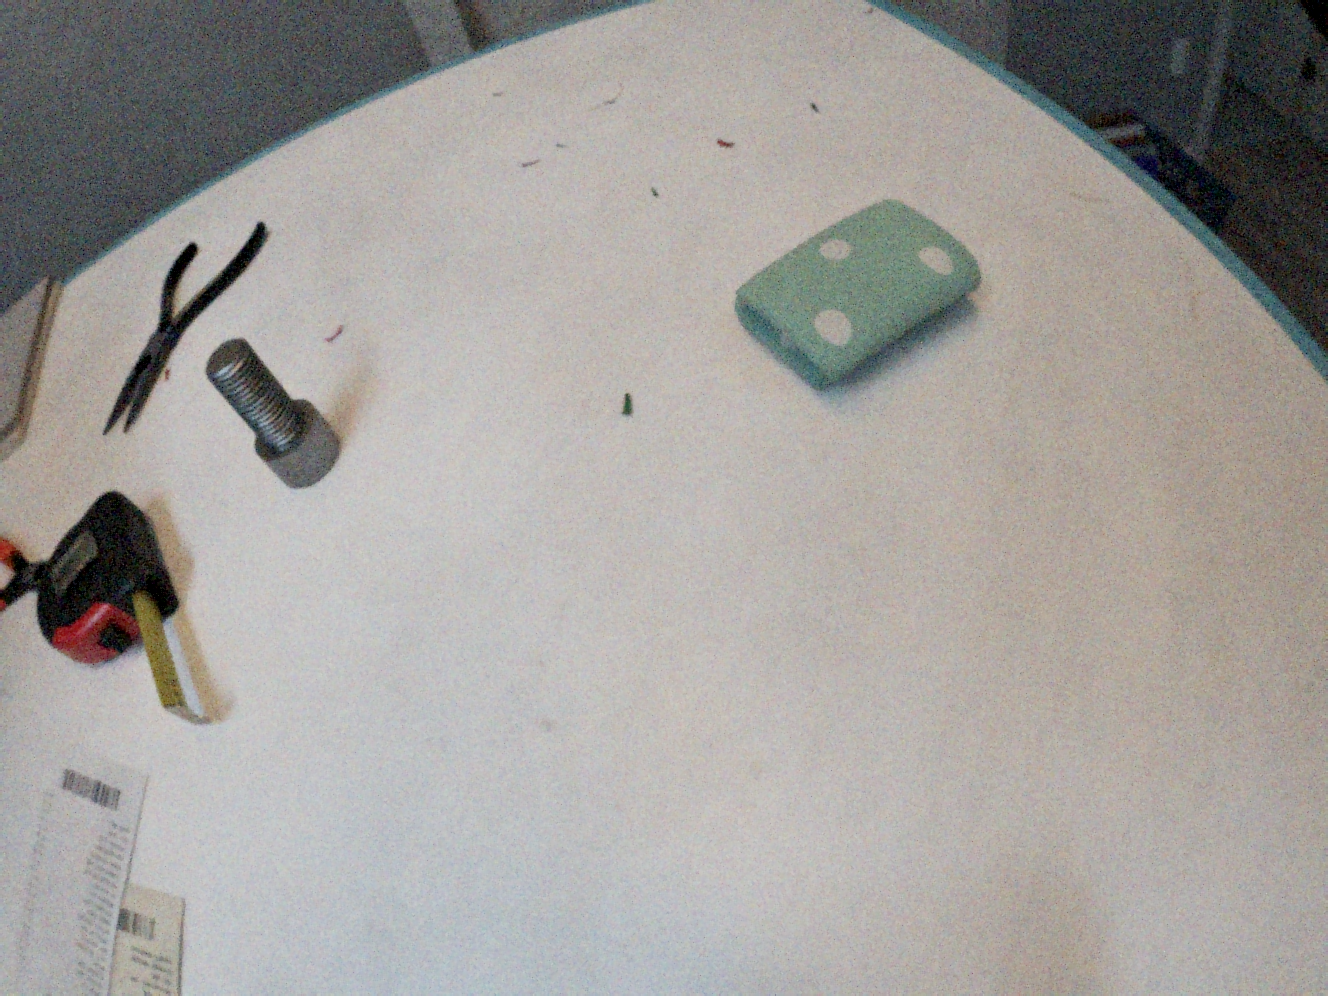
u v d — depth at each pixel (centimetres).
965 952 15.9
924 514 22.6
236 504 29.1
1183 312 24.3
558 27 48.1
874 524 22.8
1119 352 24.0
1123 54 118.0
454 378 29.8
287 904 20.1
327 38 84.0
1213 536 19.6
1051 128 31.8
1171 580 19.4
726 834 19.1
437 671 23.4
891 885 17.4
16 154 73.3
